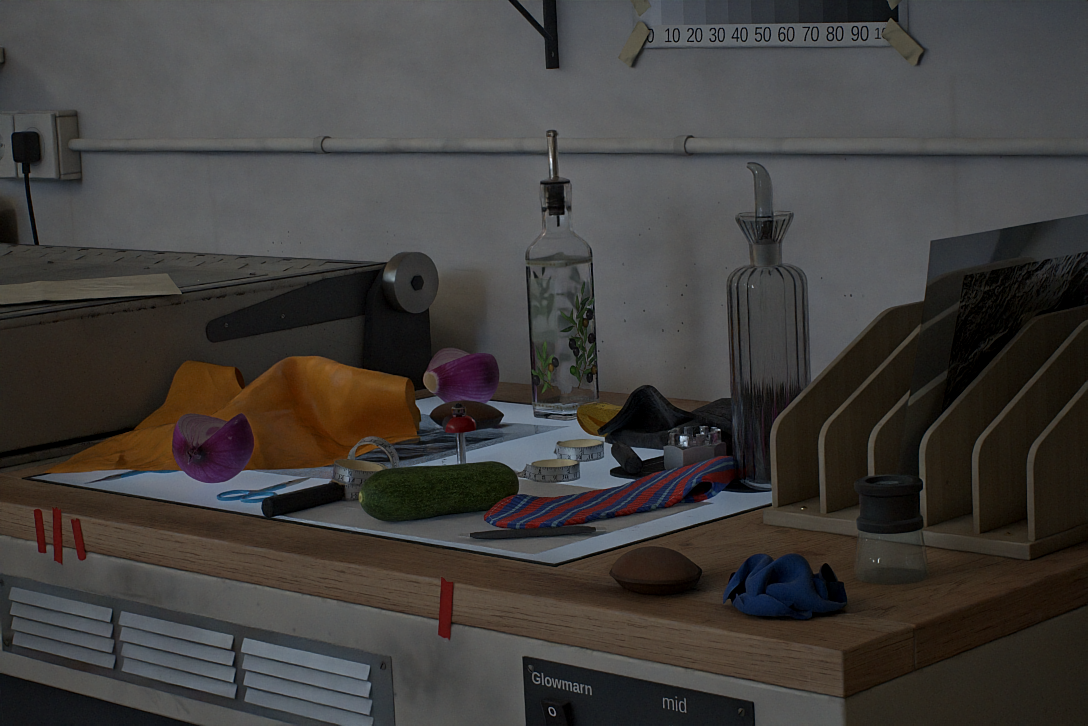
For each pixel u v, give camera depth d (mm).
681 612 1598
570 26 2572
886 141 2292
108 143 3125
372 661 1785
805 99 2373
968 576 1657
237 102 2965
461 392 2431
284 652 1852
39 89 3244
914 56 2272
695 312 2507
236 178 2986
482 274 2714
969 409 1790
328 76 2845
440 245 2754
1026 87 2200
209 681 1923
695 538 1818
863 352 1920
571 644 1644
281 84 2904
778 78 2392
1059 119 2181
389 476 1914
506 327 2699
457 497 1929
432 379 2432
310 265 2670
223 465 2105
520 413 2427
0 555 2110
